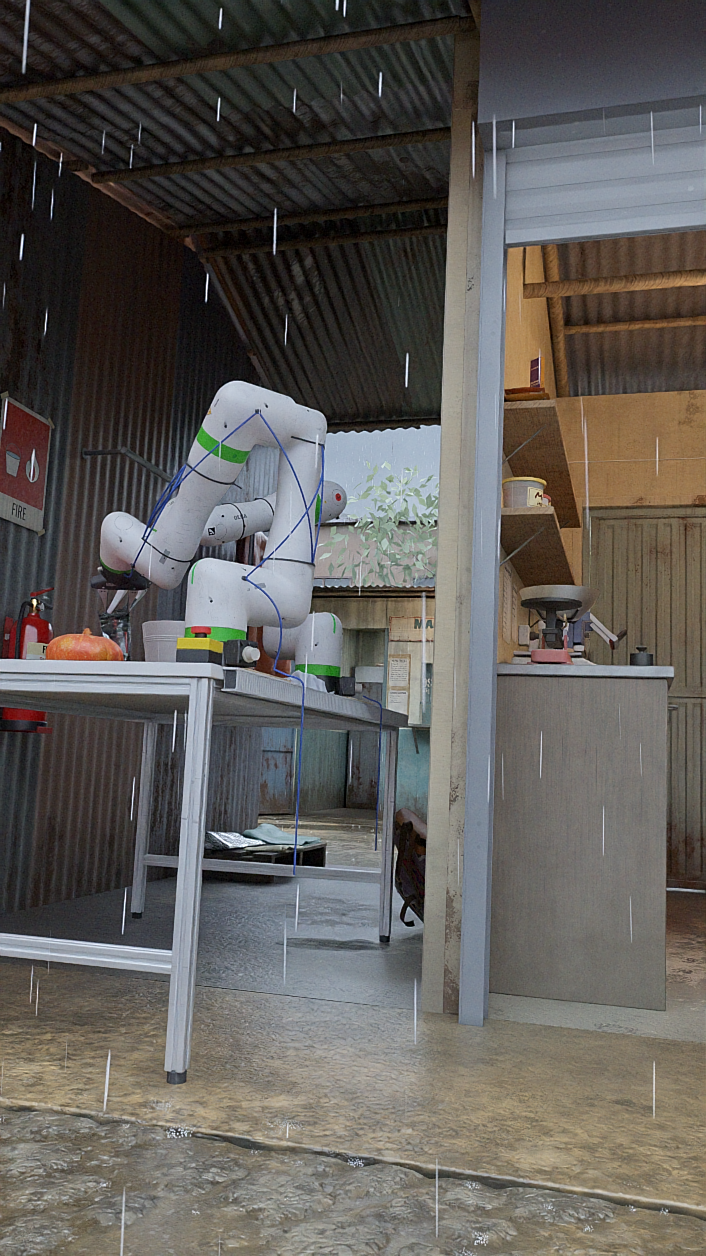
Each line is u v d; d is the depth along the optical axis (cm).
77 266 387.8
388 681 1071.1
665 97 230.9
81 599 392.2
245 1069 184.8
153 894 409.6
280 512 232.1
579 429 550.0
